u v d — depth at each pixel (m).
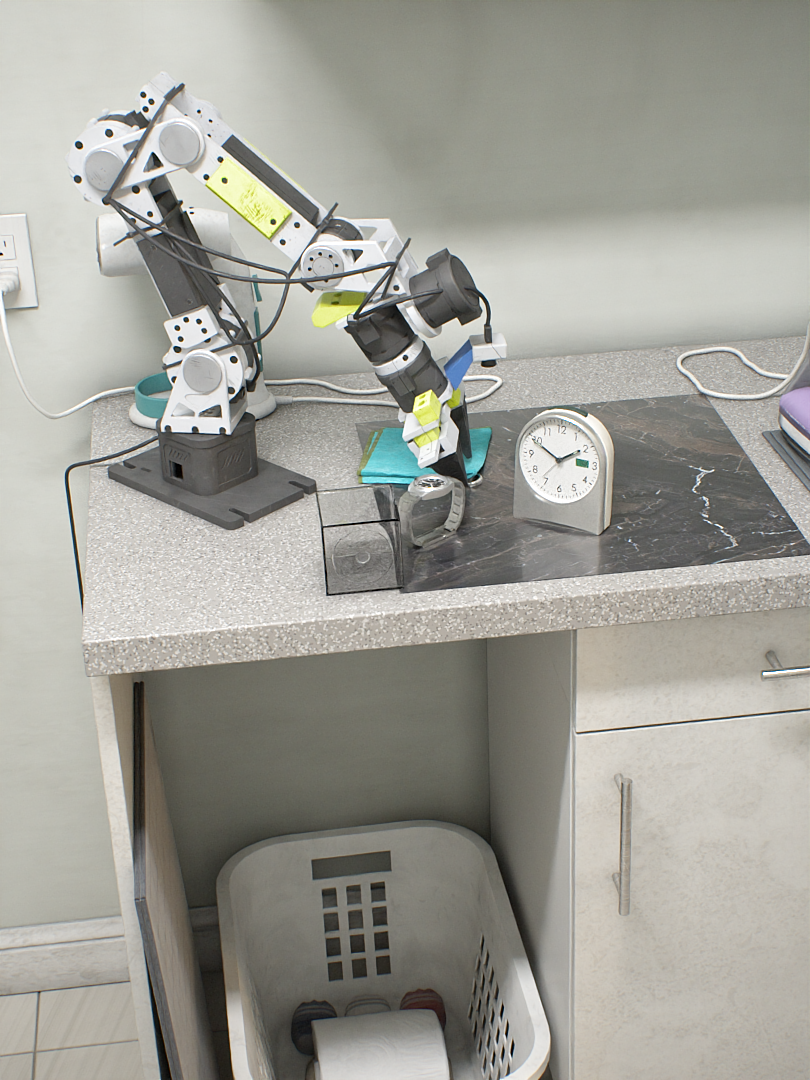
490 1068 2.428
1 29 2.101
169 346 2.296
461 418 2.022
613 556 1.873
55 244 2.220
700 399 2.212
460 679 2.569
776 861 2.042
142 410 2.192
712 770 1.975
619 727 1.935
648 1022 2.124
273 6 2.127
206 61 2.146
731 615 1.890
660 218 2.302
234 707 2.543
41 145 2.165
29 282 2.232
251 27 2.135
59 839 2.604
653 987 2.101
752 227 2.323
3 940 2.660
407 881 2.609
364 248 1.861
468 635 1.814
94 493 2.048
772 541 1.889
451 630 1.809
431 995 2.597
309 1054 2.557
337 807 2.640
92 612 1.813
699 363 2.313
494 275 2.309
